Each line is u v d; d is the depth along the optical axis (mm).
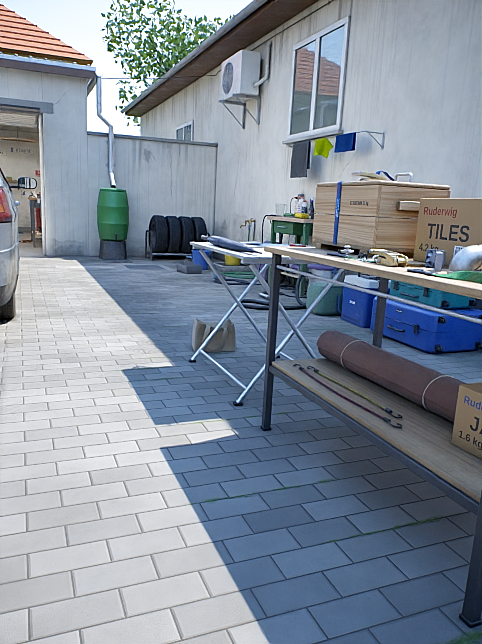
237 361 3200
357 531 1550
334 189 1960
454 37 4142
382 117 4988
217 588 1290
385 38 4908
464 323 3617
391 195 1746
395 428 1544
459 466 1327
